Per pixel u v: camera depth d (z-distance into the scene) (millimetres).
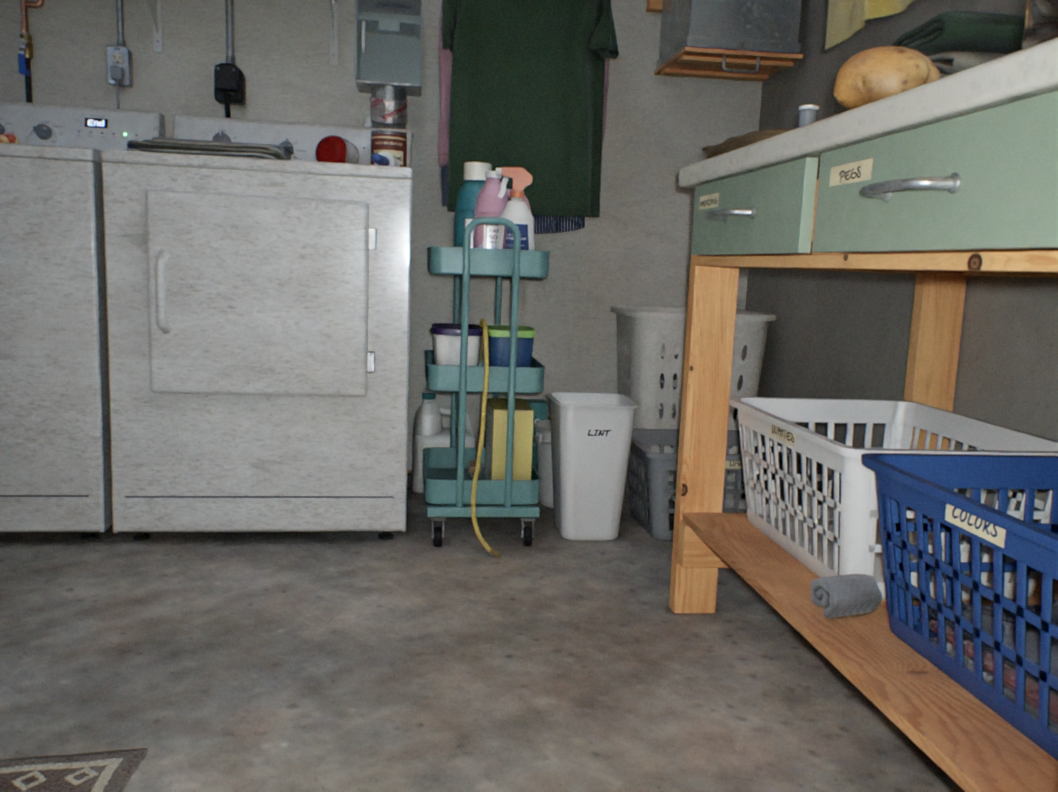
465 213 2450
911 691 1101
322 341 2150
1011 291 1741
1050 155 783
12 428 2132
